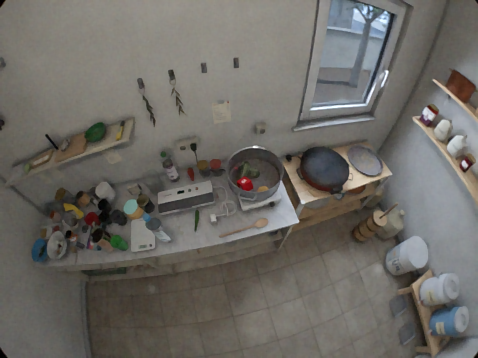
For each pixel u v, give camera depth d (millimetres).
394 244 1724
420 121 1101
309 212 1571
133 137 1034
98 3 430
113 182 1276
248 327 1404
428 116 1015
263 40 779
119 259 980
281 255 1796
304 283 1615
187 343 1308
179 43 703
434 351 710
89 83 689
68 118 773
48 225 1066
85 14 440
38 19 332
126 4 486
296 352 1228
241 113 1115
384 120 1474
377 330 1218
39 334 660
